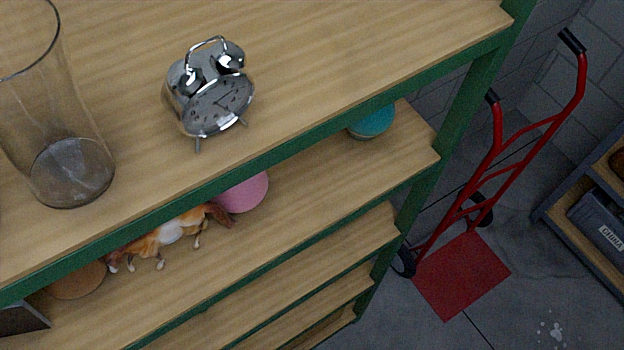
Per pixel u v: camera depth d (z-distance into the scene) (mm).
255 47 727
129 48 711
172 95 563
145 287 934
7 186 596
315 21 760
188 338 1264
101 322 899
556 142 2750
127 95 671
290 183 1059
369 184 1070
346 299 1749
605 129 2464
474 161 2690
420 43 751
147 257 876
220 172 629
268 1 774
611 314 2327
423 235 2461
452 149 1109
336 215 1030
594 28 2278
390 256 1588
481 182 1870
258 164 664
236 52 556
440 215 2520
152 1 759
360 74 715
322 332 2086
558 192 2304
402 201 2545
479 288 2341
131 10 747
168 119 657
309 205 1037
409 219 1366
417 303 2295
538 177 2666
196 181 616
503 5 794
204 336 1269
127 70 692
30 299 910
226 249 980
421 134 1142
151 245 858
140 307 916
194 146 640
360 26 761
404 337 2217
